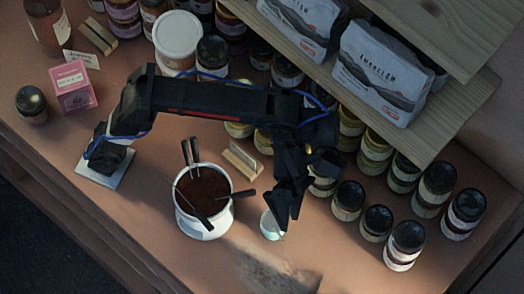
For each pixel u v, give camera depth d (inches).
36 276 128.72
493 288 117.49
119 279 125.93
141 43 97.35
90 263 129.35
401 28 65.50
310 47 80.36
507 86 81.91
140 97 76.91
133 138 82.99
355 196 89.37
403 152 80.10
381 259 92.00
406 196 93.71
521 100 81.98
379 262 91.92
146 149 94.39
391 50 74.04
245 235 92.33
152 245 91.87
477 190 86.76
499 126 87.77
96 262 129.40
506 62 79.34
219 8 90.08
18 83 95.92
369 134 87.28
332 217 92.99
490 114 87.32
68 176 93.49
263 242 92.18
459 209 86.25
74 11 98.12
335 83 80.96
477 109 81.27
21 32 97.38
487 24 65.36
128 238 102.09
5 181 132.10
